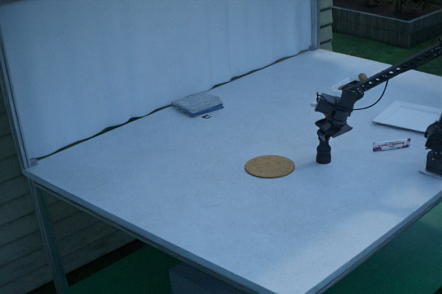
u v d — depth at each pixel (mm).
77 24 2714
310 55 3756
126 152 2812
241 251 2166
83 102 2869
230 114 3100
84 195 2518
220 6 3248
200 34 3213
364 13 6622
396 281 2998
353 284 2998
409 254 3171
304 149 2766
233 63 3476
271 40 3601
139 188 2547
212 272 2167
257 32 3501
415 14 6746
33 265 3357
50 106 2763
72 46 2734
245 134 2912
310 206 2384
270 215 2345
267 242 2203
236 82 3443
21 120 2697
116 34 2875
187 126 3008
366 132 2879
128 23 2894
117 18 2858
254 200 2436
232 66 3481
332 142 2810
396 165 2614
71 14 2676
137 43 2959
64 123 2847
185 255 2203
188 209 2402
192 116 3081
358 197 2421
